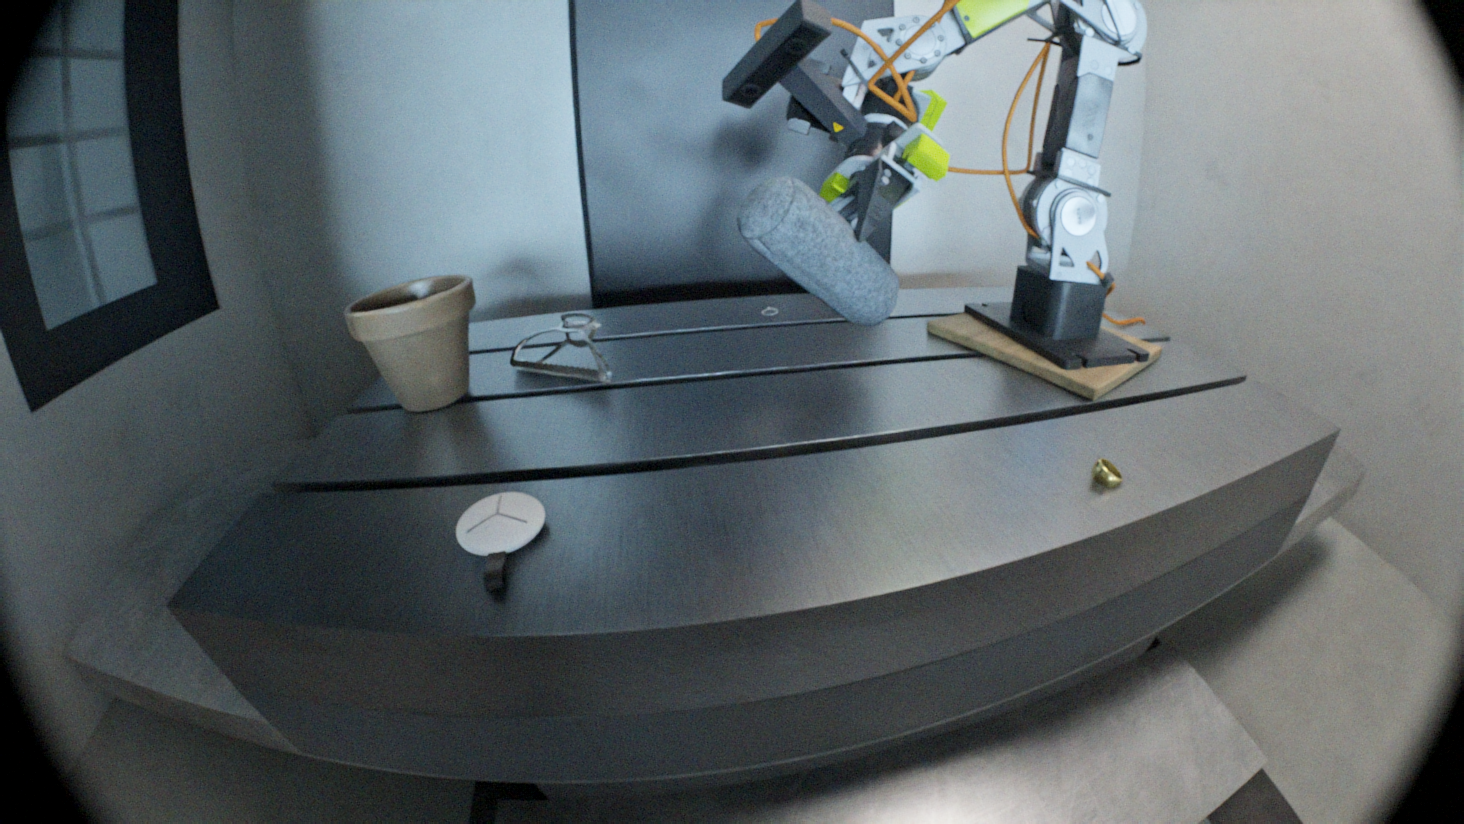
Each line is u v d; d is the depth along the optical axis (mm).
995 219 964
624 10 686
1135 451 284
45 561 228
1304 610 429
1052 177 392
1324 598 421
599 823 289
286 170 691
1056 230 393
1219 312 797
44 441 256
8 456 195
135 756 234
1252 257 689
